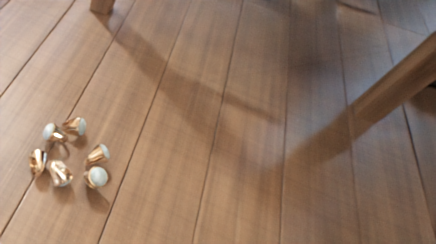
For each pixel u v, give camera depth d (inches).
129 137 14.29
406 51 20.82
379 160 15.38
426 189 14.72
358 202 13.90
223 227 12.46
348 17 22.30
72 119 13.93
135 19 19.13
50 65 16.15
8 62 15.91
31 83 15.33
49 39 17.21
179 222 12.36
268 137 15.29
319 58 19.26
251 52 18.75
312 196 13.76
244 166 14.18
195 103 15.94
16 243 11.18
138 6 19.90
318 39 20.35
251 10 21.23
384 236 13.13
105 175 11.81
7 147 13.25
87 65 16.48
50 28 17.72
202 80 16.92
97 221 11.97
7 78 15.32
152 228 12.09
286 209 13.26
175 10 20.16
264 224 12.74
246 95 16.69
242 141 14.95
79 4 19.27
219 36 19.23
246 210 12.99
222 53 18.38
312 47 19.79
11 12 18.07
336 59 19.41
